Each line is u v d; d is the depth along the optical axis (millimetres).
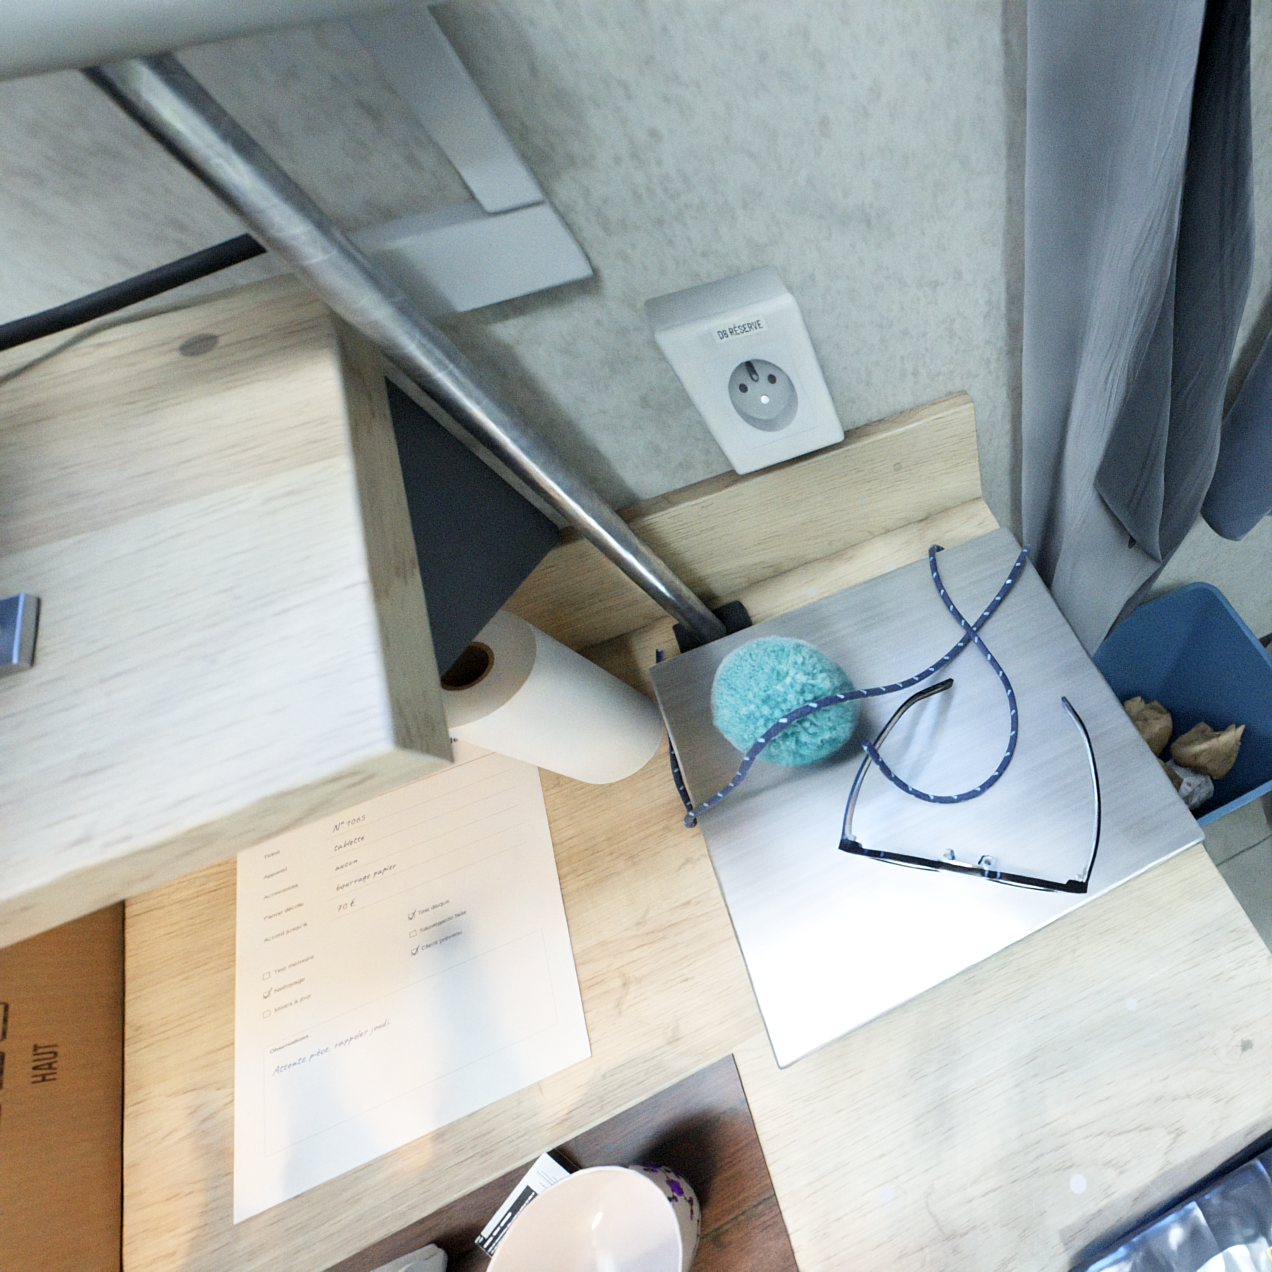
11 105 159
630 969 325
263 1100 298
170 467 170
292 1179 286
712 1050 311
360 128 188
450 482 247
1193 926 339
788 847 303
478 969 323
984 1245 282
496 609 236
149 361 186
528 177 202
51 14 114
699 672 339
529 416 280
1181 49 208
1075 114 228
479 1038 310
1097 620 562
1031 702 336
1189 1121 303
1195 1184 290
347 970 321
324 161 191
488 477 280
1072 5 201
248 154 148
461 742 371
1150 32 211
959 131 263
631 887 341
